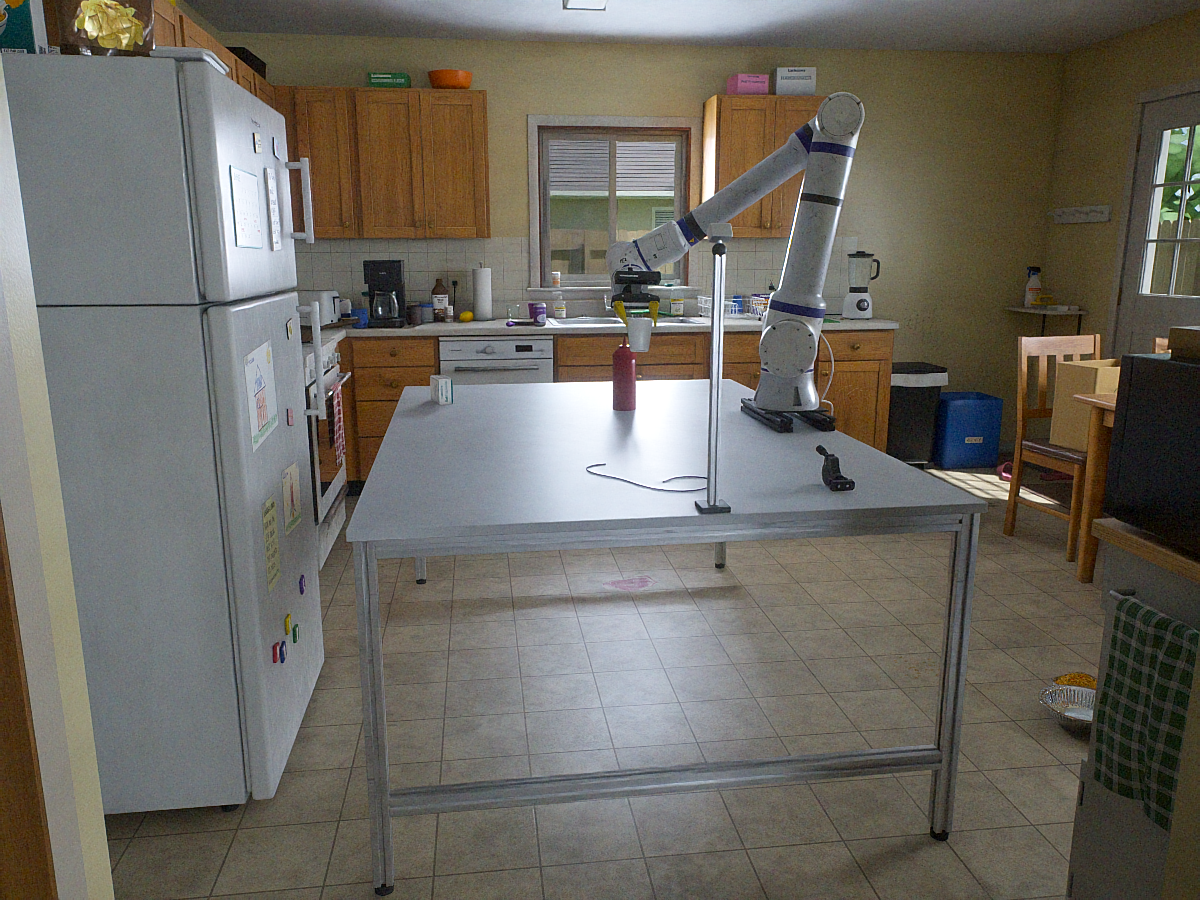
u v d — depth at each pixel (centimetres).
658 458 232.7
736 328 497.1
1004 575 378.4
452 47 508.2
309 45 498.8
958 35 504.8
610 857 203.7
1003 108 555.0
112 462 197.0
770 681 286.1
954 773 205.9
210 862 202.8
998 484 523.8
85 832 96.9
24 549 85.8
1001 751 246.4
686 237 269.3
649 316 544.1
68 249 186.9
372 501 193.6
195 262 191.3
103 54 197.9
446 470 220.6
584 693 278.6
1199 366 137.0
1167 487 143.9
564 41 514.6
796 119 508.9
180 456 198.6
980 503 191.3
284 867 201.0
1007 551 408.3
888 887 194.2
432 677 289.3
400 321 477.5
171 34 311.7
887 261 566.1
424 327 481.7
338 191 486.4
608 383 362.9
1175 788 140.2
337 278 526.6
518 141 523.2
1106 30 496.1
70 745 94.0
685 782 197.6
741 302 544.0
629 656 303.8
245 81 411.7
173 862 202.9
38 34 187.5
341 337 455.1
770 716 264.7
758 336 503.2
